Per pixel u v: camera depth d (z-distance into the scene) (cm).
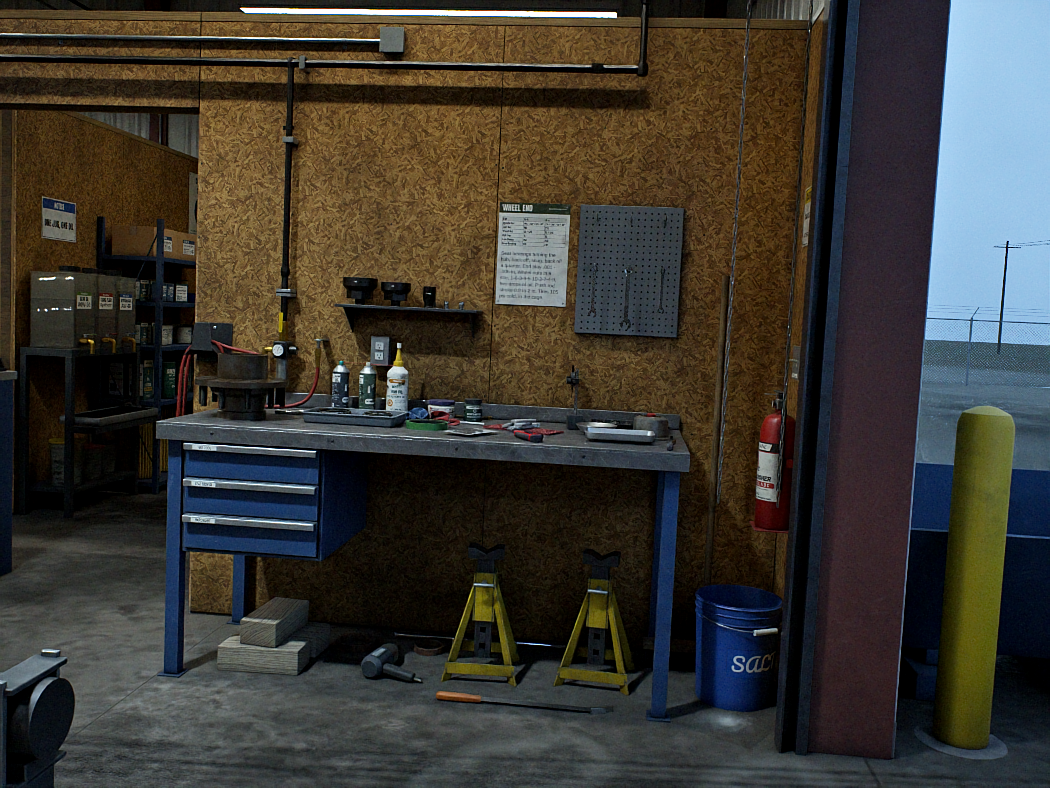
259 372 342.3
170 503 331.3
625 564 381.6
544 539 384.6
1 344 560.3
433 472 387.8
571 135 372.6
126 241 641.8
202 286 393.5
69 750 276.5
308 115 383.7
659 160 369.5
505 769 277.4
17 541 507.0
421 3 597.9
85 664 341.7
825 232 292.1
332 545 339.4
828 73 288.9
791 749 299.5
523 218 376.6
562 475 382.0
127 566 469.4
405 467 389.0
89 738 284.6
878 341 287.4
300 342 390.4
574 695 334.7
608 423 358.5
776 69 362.4
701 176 368.2
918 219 283.7
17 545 498.9
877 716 294.9
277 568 398.0
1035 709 341.3
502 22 372.7
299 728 298.0
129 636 372.2
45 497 597.4
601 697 333.8
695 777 277.9
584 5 586.9
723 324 354.0
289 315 390.2
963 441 302.9
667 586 313.9
